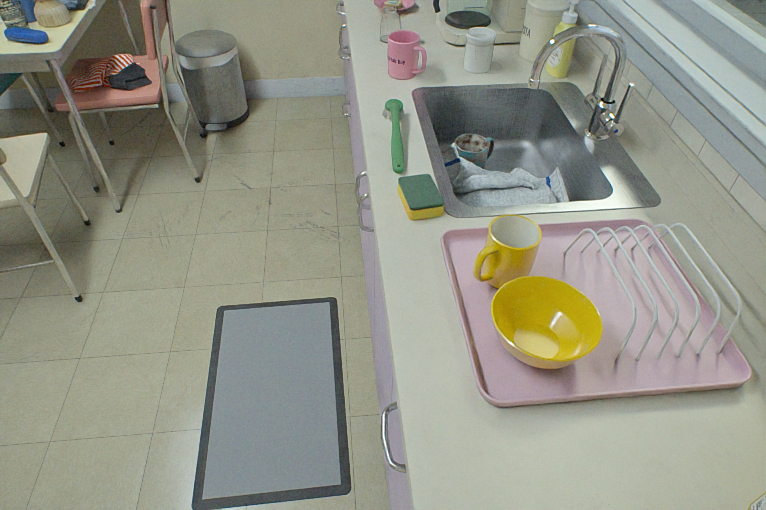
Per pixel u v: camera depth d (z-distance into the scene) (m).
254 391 1.751
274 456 1.596
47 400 1.730
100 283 2.093
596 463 0.657
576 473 0.648
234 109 2.856
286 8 2.807
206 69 2.651
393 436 1.131
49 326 1.942
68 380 1.783
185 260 2.185
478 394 0.724
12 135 2.837
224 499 1.507
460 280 0.867
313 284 2.095
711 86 0.948
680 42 1.074
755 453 0.667
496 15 1.536
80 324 1.950
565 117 1.239
